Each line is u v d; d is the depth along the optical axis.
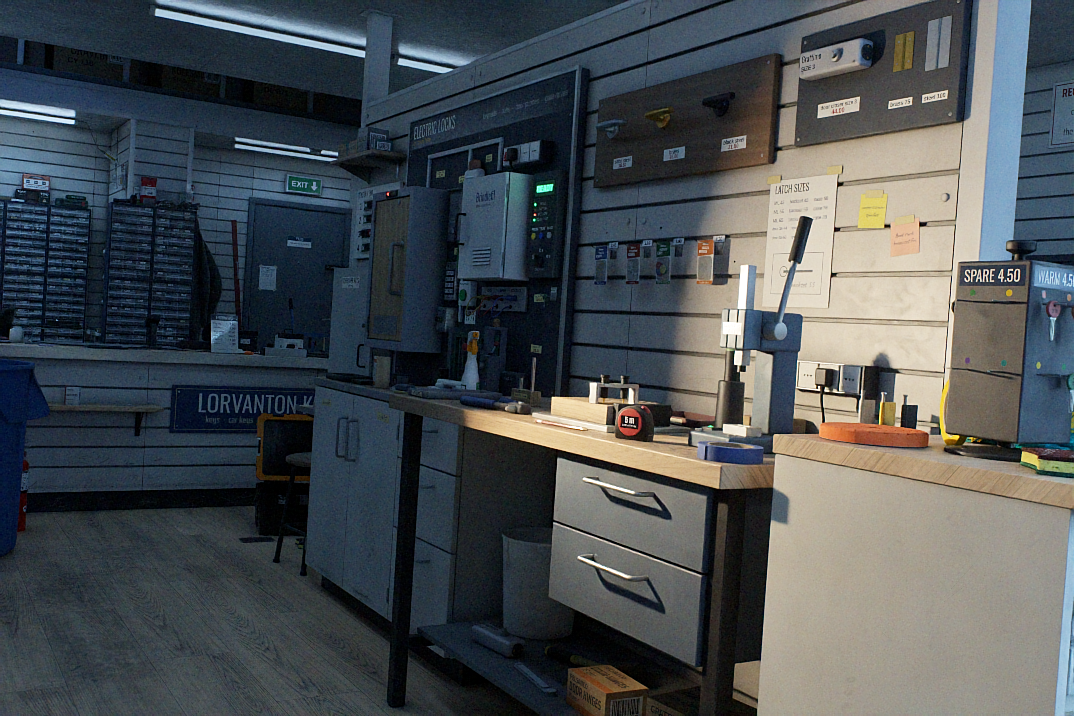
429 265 3.873
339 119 8.839
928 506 1.444
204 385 5.598
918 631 1.449
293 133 8.589
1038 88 4.962
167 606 3.742
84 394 5.295
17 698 2.798
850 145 2.315
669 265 2.764
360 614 3.800
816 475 1.621
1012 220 2.072
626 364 2.991
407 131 4.372
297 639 3.461
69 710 2.739
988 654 1.356
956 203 2.076
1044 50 4.694
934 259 2.114
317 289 9.680
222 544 4.781
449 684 3.125
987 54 2.030
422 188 3.842
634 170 2.960
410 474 2.893
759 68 2.542
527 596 2.919
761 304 2.533
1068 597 1.277
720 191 2.678
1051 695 1.281
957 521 1.404
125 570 4.205
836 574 1.579
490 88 3.763
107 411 5.356
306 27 5.110
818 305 2.373
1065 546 1.274
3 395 4.176
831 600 1.585
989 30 2.029
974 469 1.381
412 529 2.906
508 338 3.490
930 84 2.116
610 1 4.403
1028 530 1.316
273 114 8.495
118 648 3.254
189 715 2.759
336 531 3.850
